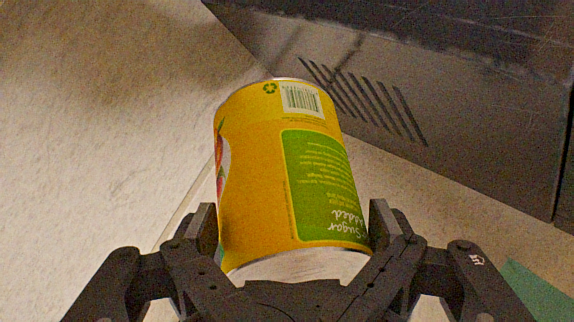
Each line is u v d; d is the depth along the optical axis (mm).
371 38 281
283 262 176
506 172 352
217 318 101
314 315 113
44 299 483
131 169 508
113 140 475
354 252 174
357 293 113
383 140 500
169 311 626
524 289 405
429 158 455
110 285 127
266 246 170
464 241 142
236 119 215
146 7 439
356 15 287
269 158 193
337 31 301
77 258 498
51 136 419
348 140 598
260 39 420
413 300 145
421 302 458
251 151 199
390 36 266
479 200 469
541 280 399
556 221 380
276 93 215
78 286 513
